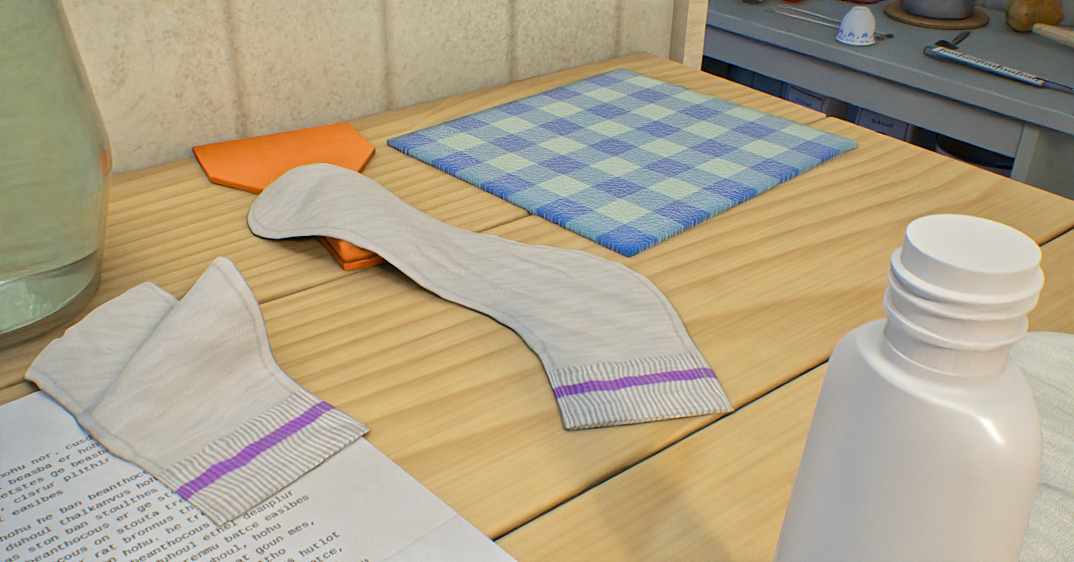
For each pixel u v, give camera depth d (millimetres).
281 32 551
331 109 590
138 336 371
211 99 542
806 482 206
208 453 323
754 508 308
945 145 1935
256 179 508
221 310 338
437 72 627
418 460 325
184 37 519
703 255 452
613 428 341
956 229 173
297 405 346
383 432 338
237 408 342
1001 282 160
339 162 528
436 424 342
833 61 1808
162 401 332
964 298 161
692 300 417
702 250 456
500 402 353
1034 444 168
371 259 437
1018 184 526
